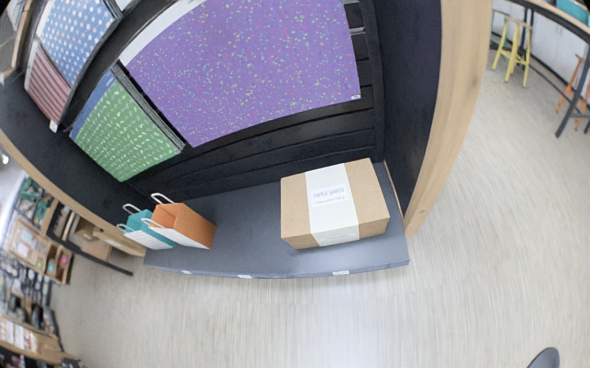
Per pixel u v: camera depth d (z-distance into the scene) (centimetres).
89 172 55.0
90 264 129.4
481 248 49.4
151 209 91.2
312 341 54.2
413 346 42.0
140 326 72.9
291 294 66.6
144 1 19.2
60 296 131.9
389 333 47.8
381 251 50.0
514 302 31.3
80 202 49.0
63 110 30.8
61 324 93.3
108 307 87.5
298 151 63.5
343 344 50.6
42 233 37.9
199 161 66.7
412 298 51.7
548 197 39.2
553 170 41.3
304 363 49.8
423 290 51.7
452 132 20.2
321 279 66.6
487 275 43.2
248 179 76.3
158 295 82.5
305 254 56.9
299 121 53.3
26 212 144.9
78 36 14.9
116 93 33.2
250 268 59.6
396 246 49.1
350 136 57.5
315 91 39.9
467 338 34.7
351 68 34.6
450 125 19.3
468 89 14.5
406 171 42.2
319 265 53.7
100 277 110.1
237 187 81.0
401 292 54.4
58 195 37.7
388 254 48.8
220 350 58.9
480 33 8.6
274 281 71.5
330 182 53.9
